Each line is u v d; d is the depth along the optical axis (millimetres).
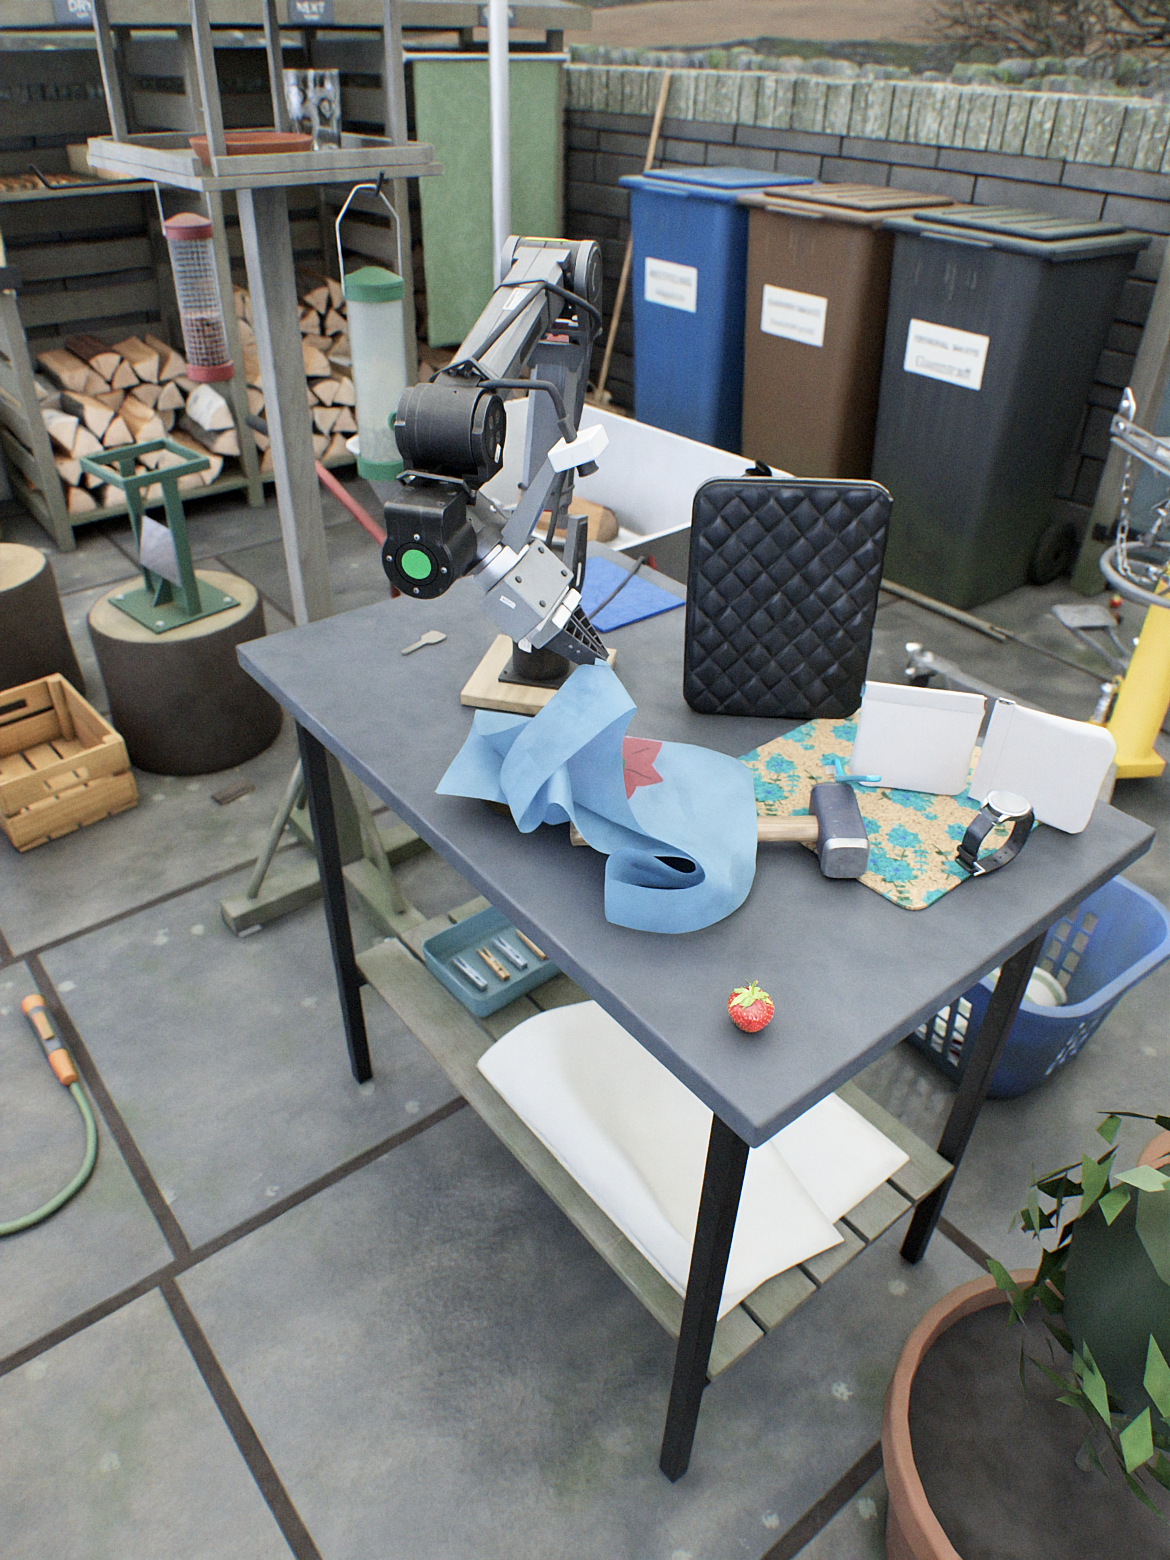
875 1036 788
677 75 3842
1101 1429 929
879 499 1008
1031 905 911
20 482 3563
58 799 2129
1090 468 3168
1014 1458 989
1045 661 2871
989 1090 1662
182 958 1893
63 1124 1598
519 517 833
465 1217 1491
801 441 3293
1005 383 2687
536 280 900
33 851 2126
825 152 3485
